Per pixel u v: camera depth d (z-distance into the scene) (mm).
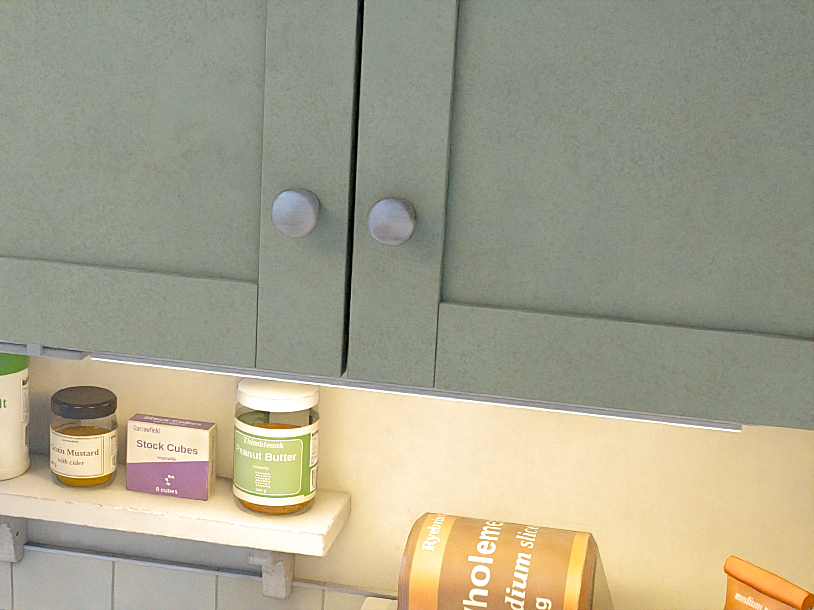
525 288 1087
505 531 1324
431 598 1291
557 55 1045
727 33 1021
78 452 1424
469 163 1073
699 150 1042
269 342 1123
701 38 1025
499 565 1287
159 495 1438
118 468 1495
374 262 1094
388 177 1078
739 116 1032
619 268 1071
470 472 1443
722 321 1066
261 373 1193
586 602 1274
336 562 1490
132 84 1105
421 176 1073
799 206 1038
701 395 1073
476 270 1090
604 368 1081
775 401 1064
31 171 1135
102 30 1100
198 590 1514
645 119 1044
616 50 1037
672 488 1410
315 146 1083
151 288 1131
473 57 1056
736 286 1059
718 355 1064
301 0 1060
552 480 1430
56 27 1106
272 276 1111
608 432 1409
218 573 1504
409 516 1465
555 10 1038
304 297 1110
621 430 1406
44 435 1517
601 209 1064
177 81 1099
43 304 1150
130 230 1131
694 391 1073
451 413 1433
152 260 1134
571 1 1035
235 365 1133
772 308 1058
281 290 1112
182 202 1119
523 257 1082
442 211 1077
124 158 1119
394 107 1066
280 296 1113
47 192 1137
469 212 1081
